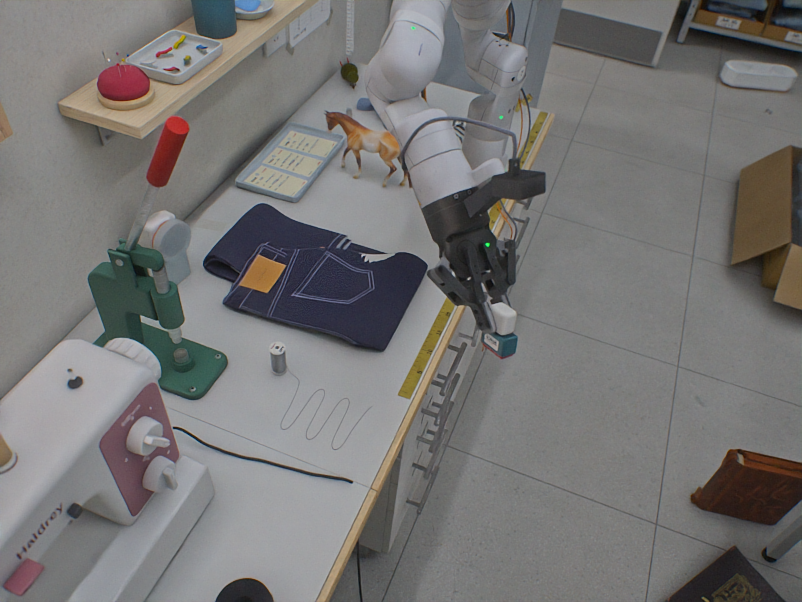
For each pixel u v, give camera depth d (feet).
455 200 2.583
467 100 5.853
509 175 2.354
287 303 3.903
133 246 3.024
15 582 2.057
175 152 2.505
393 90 2.638
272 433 3.405
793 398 7.022
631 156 10.006
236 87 4.582
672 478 6.256
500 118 4.369
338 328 3.785
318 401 3.560
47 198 3.298
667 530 5.891
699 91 11.578
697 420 6.737
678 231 8.837
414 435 4.442
